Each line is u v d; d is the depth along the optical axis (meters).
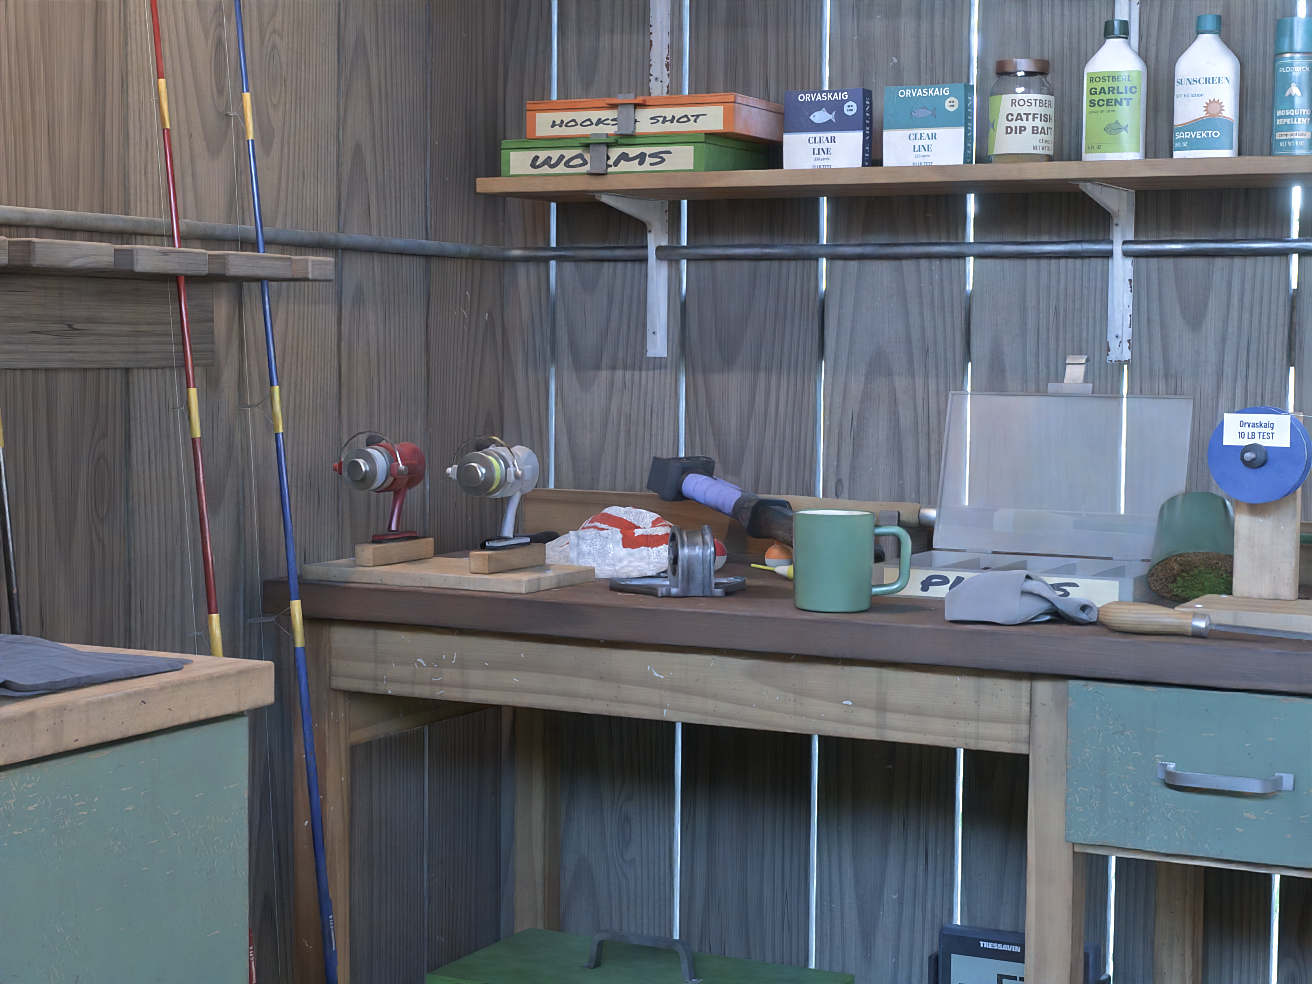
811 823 2.853
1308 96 2.403
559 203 2.961
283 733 2.602
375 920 2.787
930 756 2.770
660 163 2.674
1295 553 2.193
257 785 2.562
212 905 1.523
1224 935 2.619
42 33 2.206
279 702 2.593
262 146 2.524
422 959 2.887
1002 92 2.683
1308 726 1.979
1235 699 2.007
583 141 2.706
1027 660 2.083
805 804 2.849
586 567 2.476
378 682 2.451
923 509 2.599
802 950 2.862
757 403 2.849
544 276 2.977
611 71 2.916
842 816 2.827
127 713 1.424
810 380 2.814
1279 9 2.533
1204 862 2.049
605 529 2.606
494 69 2.958
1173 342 2.608
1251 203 2.559
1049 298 2.671
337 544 2.683
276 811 2.596
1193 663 2.014
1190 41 2.580
